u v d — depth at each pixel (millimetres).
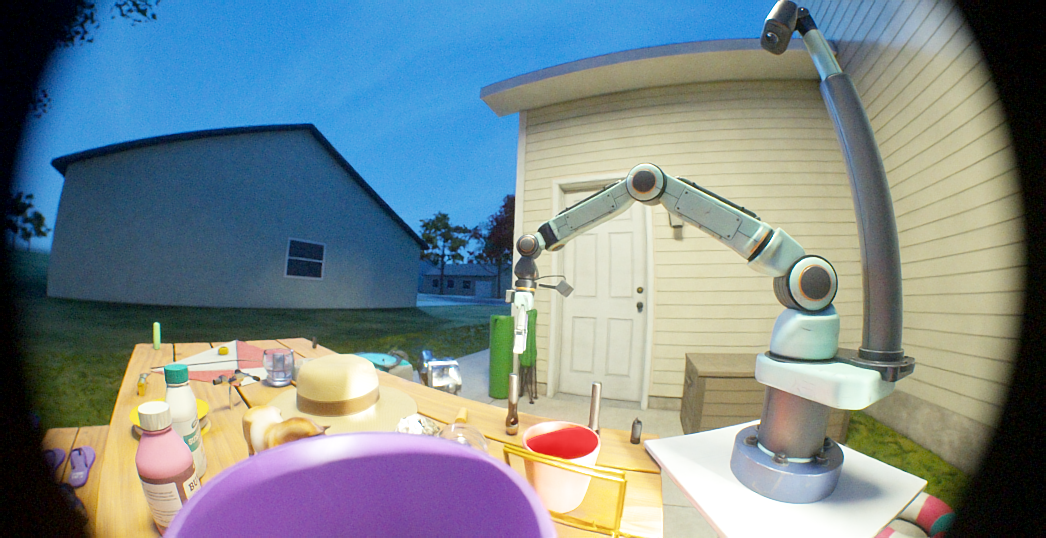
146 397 269
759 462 237
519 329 510
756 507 200
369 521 153
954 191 467
